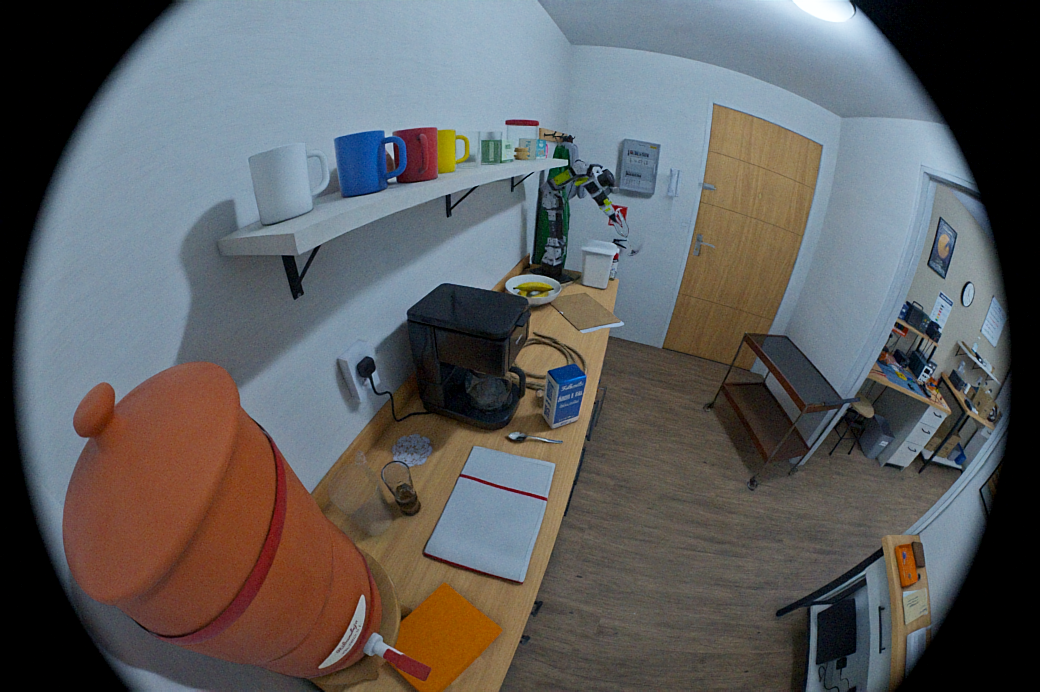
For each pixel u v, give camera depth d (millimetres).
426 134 440
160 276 243
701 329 2525
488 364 708
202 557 109
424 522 645
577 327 1259
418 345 750
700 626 1043
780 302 2086
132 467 97
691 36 964
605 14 964
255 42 202
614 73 1592
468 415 847
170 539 89
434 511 667
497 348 673
